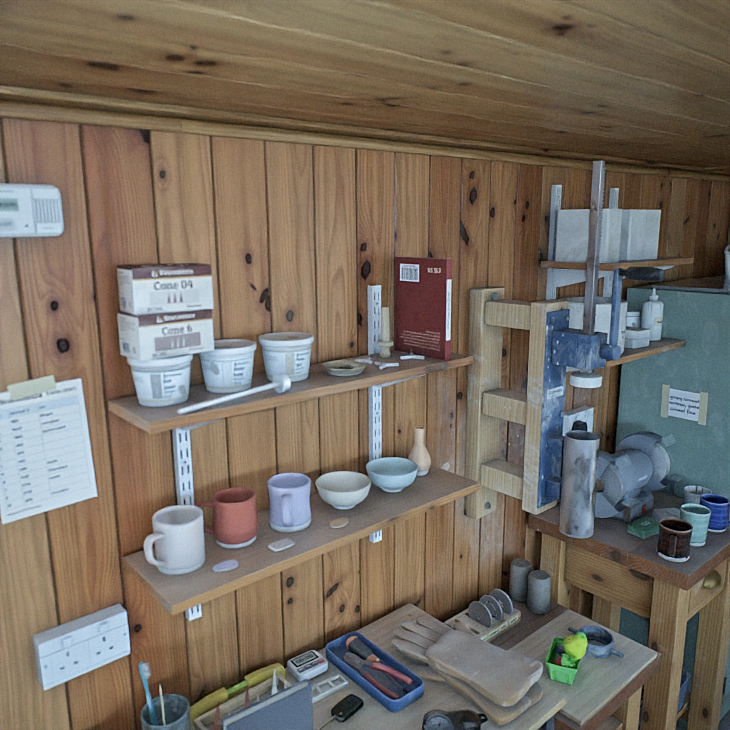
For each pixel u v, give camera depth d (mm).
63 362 1063
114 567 1174
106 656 1153
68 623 1130
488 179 1676
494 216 1714
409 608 1675
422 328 1442
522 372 1903
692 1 705
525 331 1882
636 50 878
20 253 997
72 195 1033
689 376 2073
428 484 1474
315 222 1347
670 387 2124
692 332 2046
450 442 1738
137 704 1246
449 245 1619
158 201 1124
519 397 1664
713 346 2005
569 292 2001
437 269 1383
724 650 2021
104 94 986
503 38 805
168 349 1051
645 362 2176
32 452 1051
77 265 1054
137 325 1013
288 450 1389
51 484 1078
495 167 1687
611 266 1689
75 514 1113
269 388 1122
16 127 968
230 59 840
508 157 1702
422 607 1766
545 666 1630
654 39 833
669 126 1480
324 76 940
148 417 1001
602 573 1903
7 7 640
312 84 981
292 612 1465
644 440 2058
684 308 2055
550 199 1864
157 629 1249
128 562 1143
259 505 1362
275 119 1197
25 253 1002
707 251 2604
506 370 1851
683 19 762
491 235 1718
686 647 2209
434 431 1688
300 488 1237
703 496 1923
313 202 1339
